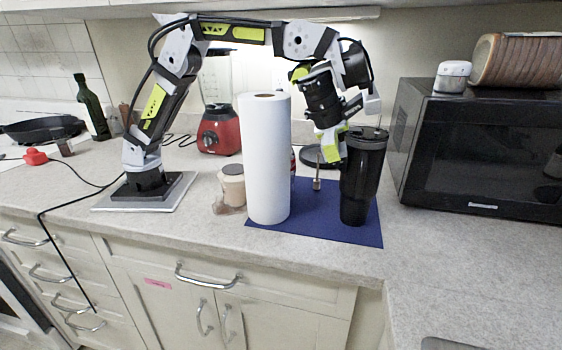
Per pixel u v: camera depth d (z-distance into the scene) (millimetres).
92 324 980
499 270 455
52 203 659
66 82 1190
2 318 1045
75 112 1201
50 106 1232
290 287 568
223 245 518
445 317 379
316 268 475
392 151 770
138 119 1169
